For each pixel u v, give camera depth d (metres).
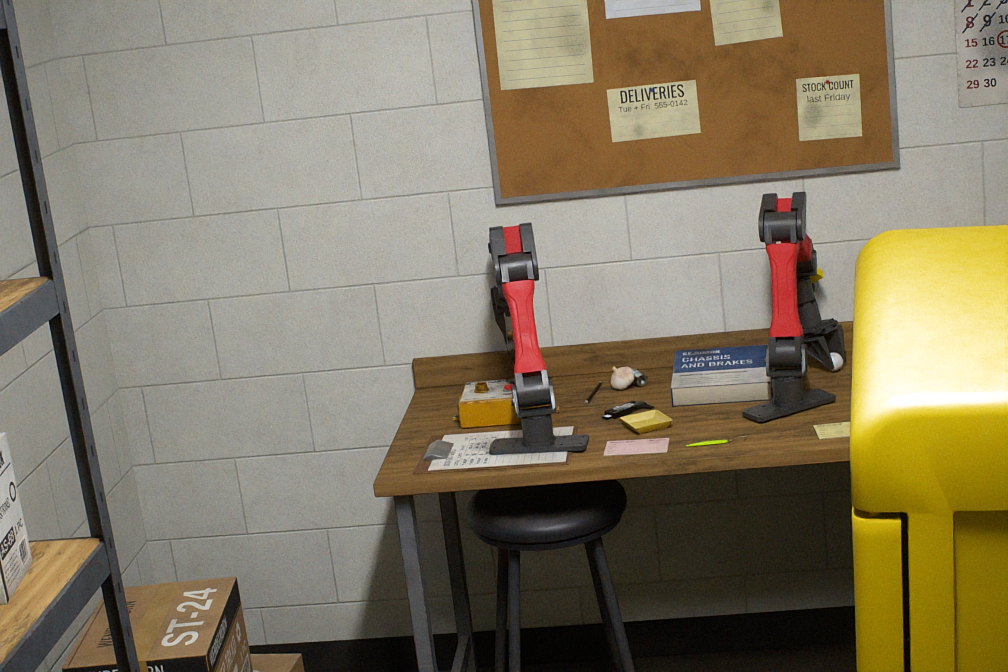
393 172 3.682
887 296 2.065
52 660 3.350
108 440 3.793
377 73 3.622
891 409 1.682
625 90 3.563
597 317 3.734
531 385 3.236
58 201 3.609
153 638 3.071
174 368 3.862
